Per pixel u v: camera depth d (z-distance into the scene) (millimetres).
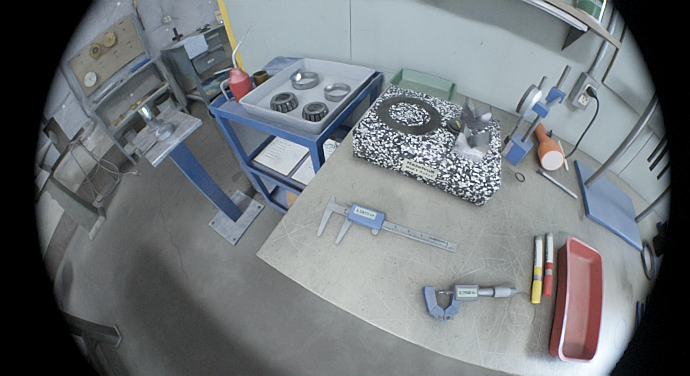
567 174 430
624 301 195
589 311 216
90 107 1063
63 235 954
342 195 405
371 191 410
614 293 220
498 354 224
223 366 780
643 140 274
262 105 638
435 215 375
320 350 876
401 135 394
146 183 1527
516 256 317
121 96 1433
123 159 1705
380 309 284
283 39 799
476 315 267
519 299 271
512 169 440
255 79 653
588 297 236
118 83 1235
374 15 573
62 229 942
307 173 871
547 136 456
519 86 511
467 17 448
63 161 906
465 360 228
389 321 273
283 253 338
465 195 381
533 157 466
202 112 2159
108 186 1522
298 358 848
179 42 1569
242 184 1493
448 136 394
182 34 1611
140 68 1336
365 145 418
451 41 529
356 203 394
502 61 488
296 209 388
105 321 738
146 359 687
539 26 347
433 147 375
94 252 1054
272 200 1163
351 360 847
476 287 275
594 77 324
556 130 524
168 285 1016
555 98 278
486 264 315
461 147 349
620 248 278
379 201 396
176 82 2045
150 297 946
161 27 1483
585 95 356
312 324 955
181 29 1733
